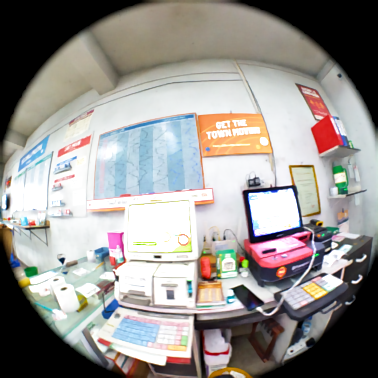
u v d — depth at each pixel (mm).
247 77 1034
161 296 361
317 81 976
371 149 545
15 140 1064
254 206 613
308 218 828
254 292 386
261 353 375
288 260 373
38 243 1016
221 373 243
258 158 922
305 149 897
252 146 920
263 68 1046
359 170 778
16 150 1440
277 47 778
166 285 366
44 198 1055
